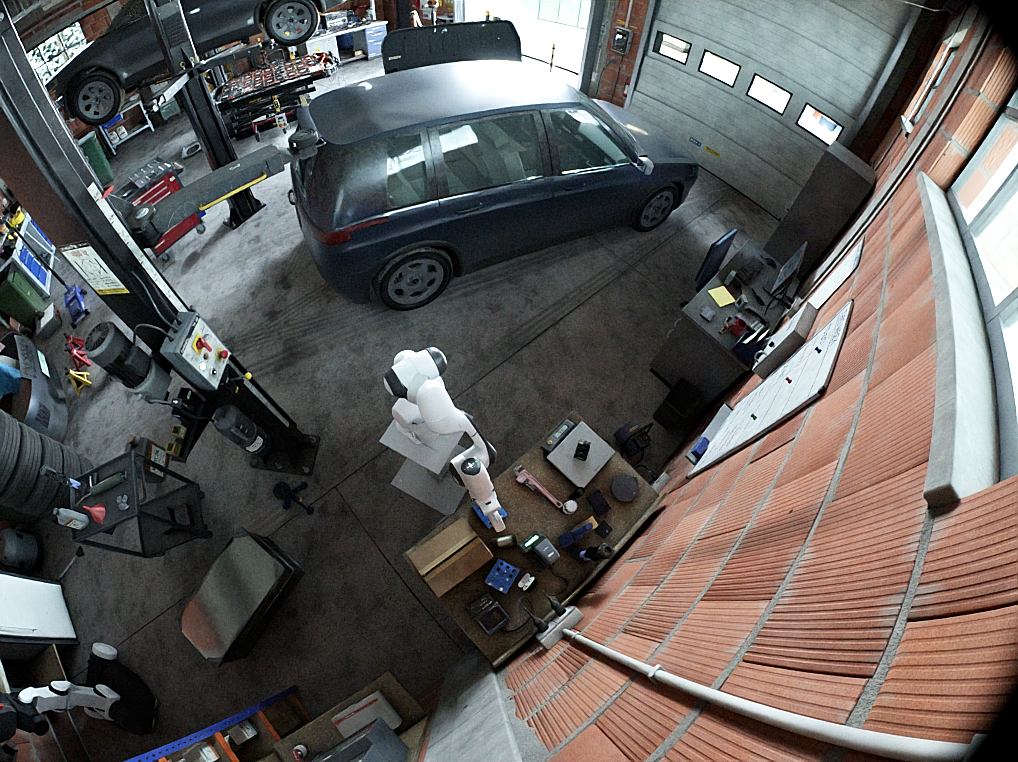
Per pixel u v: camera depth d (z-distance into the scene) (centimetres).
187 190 111.3
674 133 479.4
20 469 150.3
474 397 283.4
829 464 57.8
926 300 51.4
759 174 413.3
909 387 44.3
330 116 223.3
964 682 8.5
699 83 399.1
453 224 260.4
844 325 96.4
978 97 43.7
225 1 286.0
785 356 152.4
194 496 219.7
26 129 45.9
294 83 437.3
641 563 117.8
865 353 72.1
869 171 186.2
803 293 215.2
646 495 164.0
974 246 48.6
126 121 557.6
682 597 72.0
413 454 180.0
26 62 37.0
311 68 459.7
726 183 464.1
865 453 47.7
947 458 24.9
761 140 383.5
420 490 247.0
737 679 35.5
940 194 73.1
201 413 180.7
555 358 301.8
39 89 45.1
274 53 695.4
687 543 97.4
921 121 114.1
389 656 194.0
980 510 17.4
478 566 136.7
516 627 136.1
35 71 41.8
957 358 31.6
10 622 109.0
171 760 83.9
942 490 23.5
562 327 317.3
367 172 214.2
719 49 345.7
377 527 234.8
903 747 8.9
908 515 28.7
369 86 244.2
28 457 158.6
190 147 515.9
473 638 133.6
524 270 349.1
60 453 193.4
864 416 55.5
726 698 31.9
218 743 93.7
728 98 381.9
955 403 27.9
